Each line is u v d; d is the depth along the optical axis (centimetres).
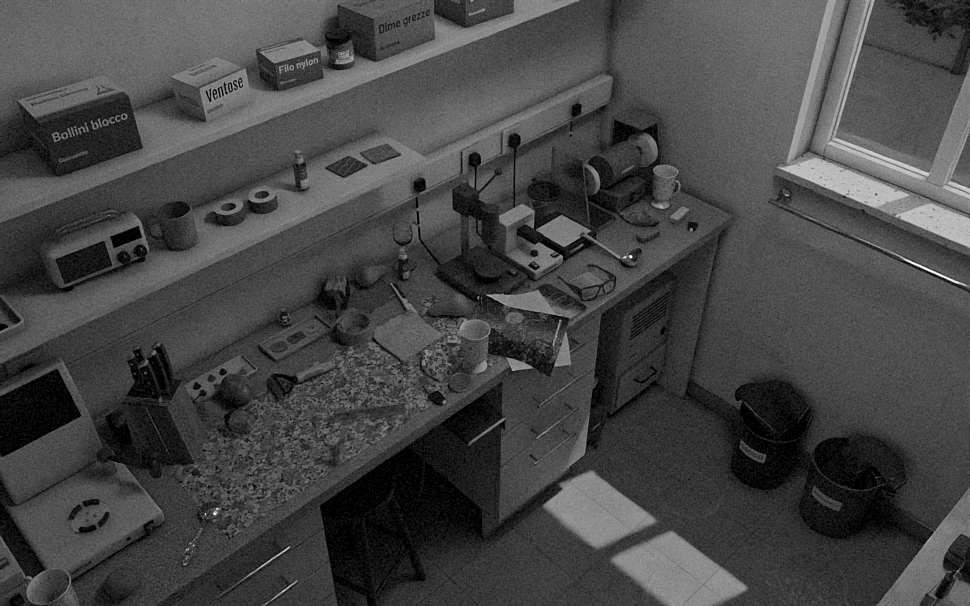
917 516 303.6
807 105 270.7
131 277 200.1
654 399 360.9
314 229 248.2
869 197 266.1
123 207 209.1
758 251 303.9
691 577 296.0
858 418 303.8
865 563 299.7
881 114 553.4
